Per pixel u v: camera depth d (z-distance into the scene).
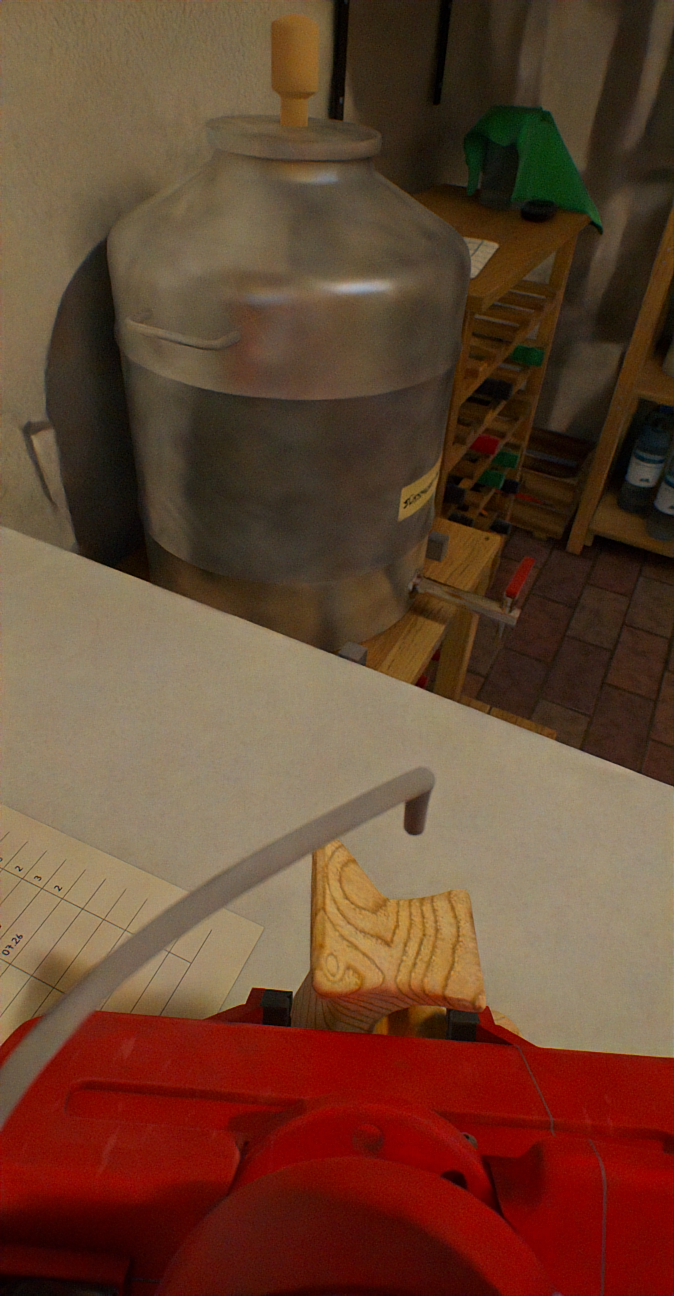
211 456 0.689
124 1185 0.147
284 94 0.627
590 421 2.311
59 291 0.738
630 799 0.423
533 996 0.336
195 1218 0.145
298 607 0.794
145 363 0.667
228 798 0.408
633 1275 0.140
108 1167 0.151
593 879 0.383
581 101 1.861
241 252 0.591
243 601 0.792
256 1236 0.113
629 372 1.793
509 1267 0.114
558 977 0.343
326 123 0.676
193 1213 0.145
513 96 1.740
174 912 0.100
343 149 0.610
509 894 0.374
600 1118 0.177
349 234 0.607
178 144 0.815
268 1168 0.153
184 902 0.101
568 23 1.785
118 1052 0.195
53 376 0.776
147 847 0.382
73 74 0.671
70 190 0.711
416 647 0.870
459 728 0.456
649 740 1.620
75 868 0.370
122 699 0.459
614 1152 0.148
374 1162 0.126
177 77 0.785
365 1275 0.102
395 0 1.121
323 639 0.832
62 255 0.727
